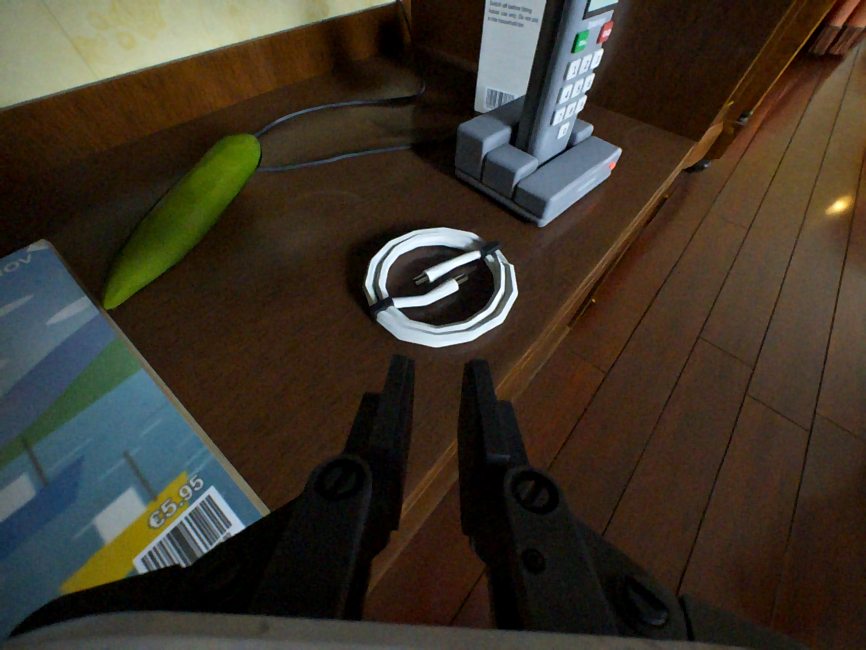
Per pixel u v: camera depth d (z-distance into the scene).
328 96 0.396
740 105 0.944
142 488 0.152
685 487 0.571
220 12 0.361
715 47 0.303
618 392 0.668
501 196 0.272
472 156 0.269
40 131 0.283
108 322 0.204
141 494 0.151
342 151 0.327
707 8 0.292
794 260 0.896
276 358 0.196
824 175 1.141
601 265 0.274
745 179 1.115
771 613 0.476
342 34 0.429
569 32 0.197
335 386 0.187
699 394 0.669
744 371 0.701
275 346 0.201
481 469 0.072
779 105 1.456
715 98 0.324
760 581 0.498
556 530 0.057
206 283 0.228
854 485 0.577
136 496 0.150
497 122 0.266
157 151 0.321
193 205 0.230
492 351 0.202
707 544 0.524
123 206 0.273
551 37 0.205
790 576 0.502
